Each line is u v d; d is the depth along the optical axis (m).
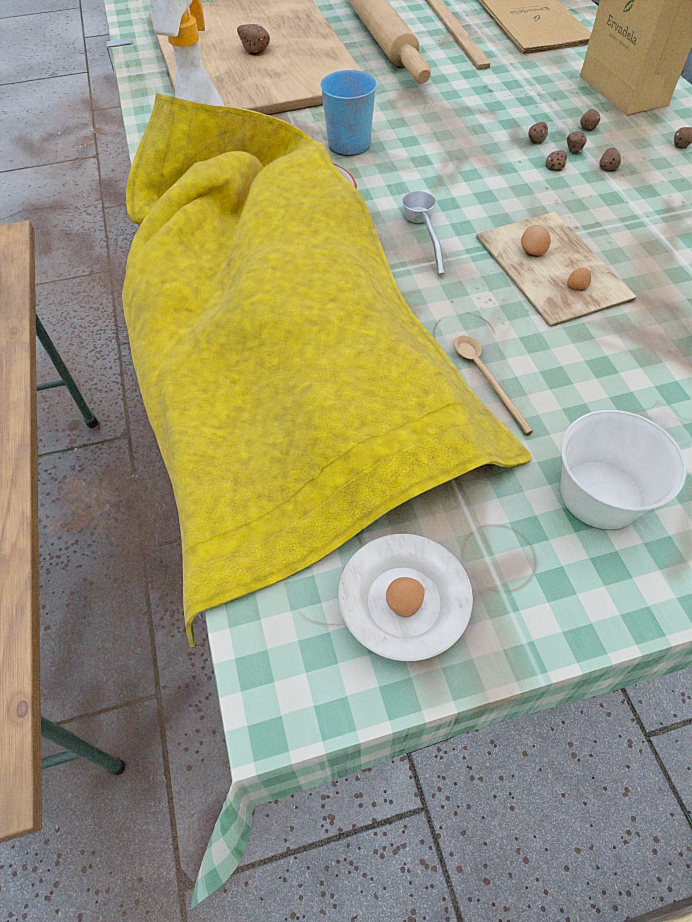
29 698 0.728
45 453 1.471
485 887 0.992
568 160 0.837
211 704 1.153
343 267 0.641
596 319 0.672
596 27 0.900
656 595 0.501
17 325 1.067
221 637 0.489
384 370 0.565
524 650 0.479
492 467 0.571
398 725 0.451
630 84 0.872
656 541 0.527
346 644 0.484
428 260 0.730
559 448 0.581
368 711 0.457
